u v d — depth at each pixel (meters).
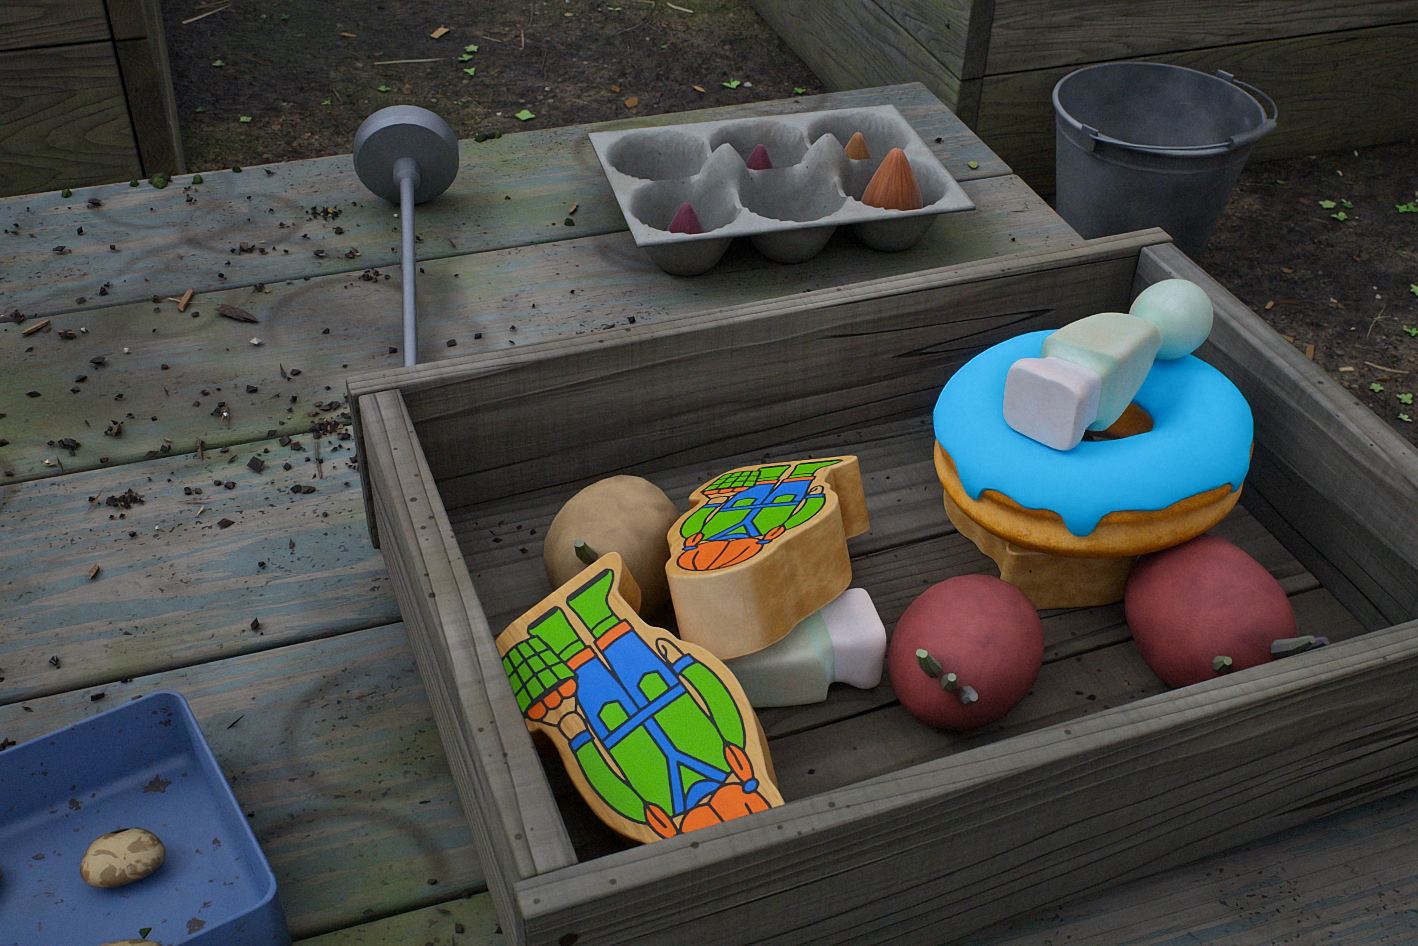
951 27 2.170
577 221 0.704
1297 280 2.183
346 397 0.589
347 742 0.456
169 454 0.565
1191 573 0.434
